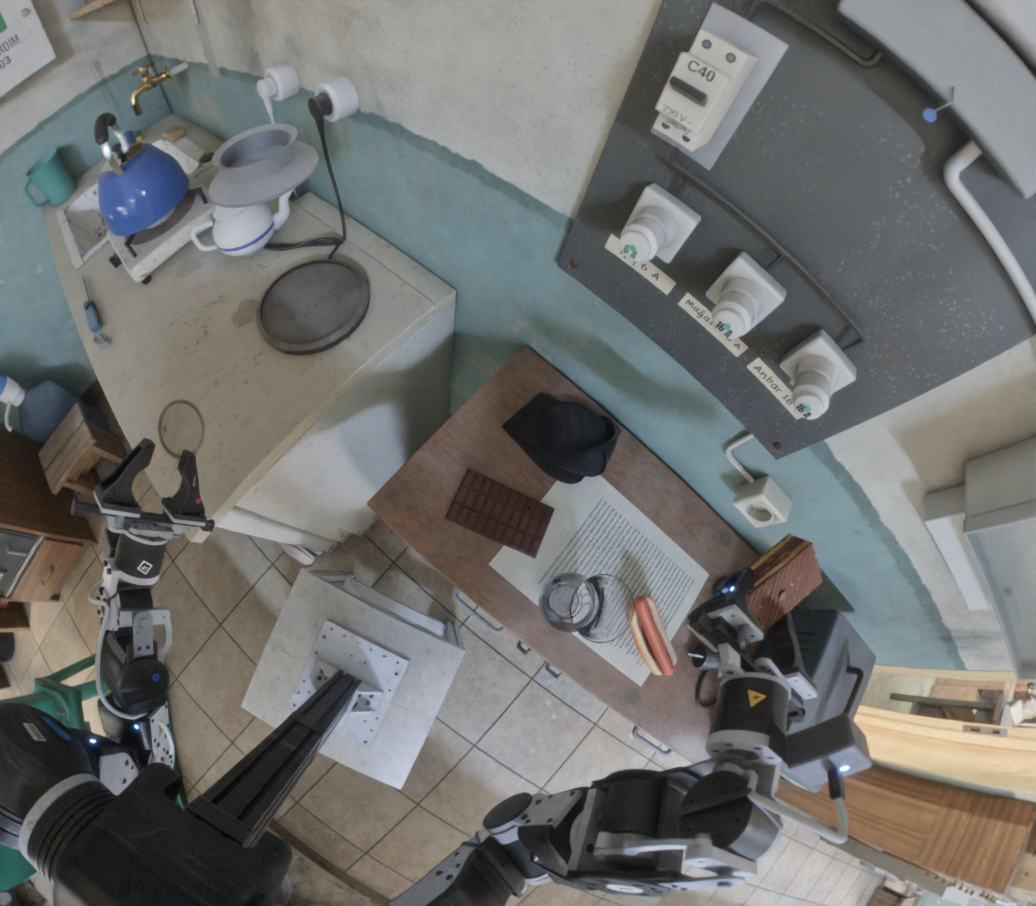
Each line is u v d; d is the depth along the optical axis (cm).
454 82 30.3
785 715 18.3
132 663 25.8
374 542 131.0
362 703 73.2
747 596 27.3
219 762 93.9
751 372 34.7
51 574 83.3
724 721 19.6
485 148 36.1
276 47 35.4
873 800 69.2
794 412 33.6
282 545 121.6
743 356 34.1
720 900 95.8
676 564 54.0
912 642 38.4
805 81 12.8
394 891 88.1
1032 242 7.2
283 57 36.9
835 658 38.5
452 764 110.6
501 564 50.2
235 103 53.8
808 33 10.1
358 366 55.5
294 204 64.4
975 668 28.0
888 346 21.4
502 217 43.6
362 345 56.6
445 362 83.1
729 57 12.8
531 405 57.7
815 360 25.7
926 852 35.9
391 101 36.7
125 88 53.6
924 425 23.0
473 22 23.0
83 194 58.9
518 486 53.8
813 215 19.6
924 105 8.2
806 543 27.6
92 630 96.1
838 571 44.5
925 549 29.4
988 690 103.4
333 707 57.5
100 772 16.6
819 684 37.0
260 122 55.4
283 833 87.2
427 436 113.0
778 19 10.6
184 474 32.5
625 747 120.4
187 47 42.7
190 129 71.5
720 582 53.5
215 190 29.5
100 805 11.5
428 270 63.3
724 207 24.5
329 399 53.9
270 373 52.8
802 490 41.2
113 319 50.5
